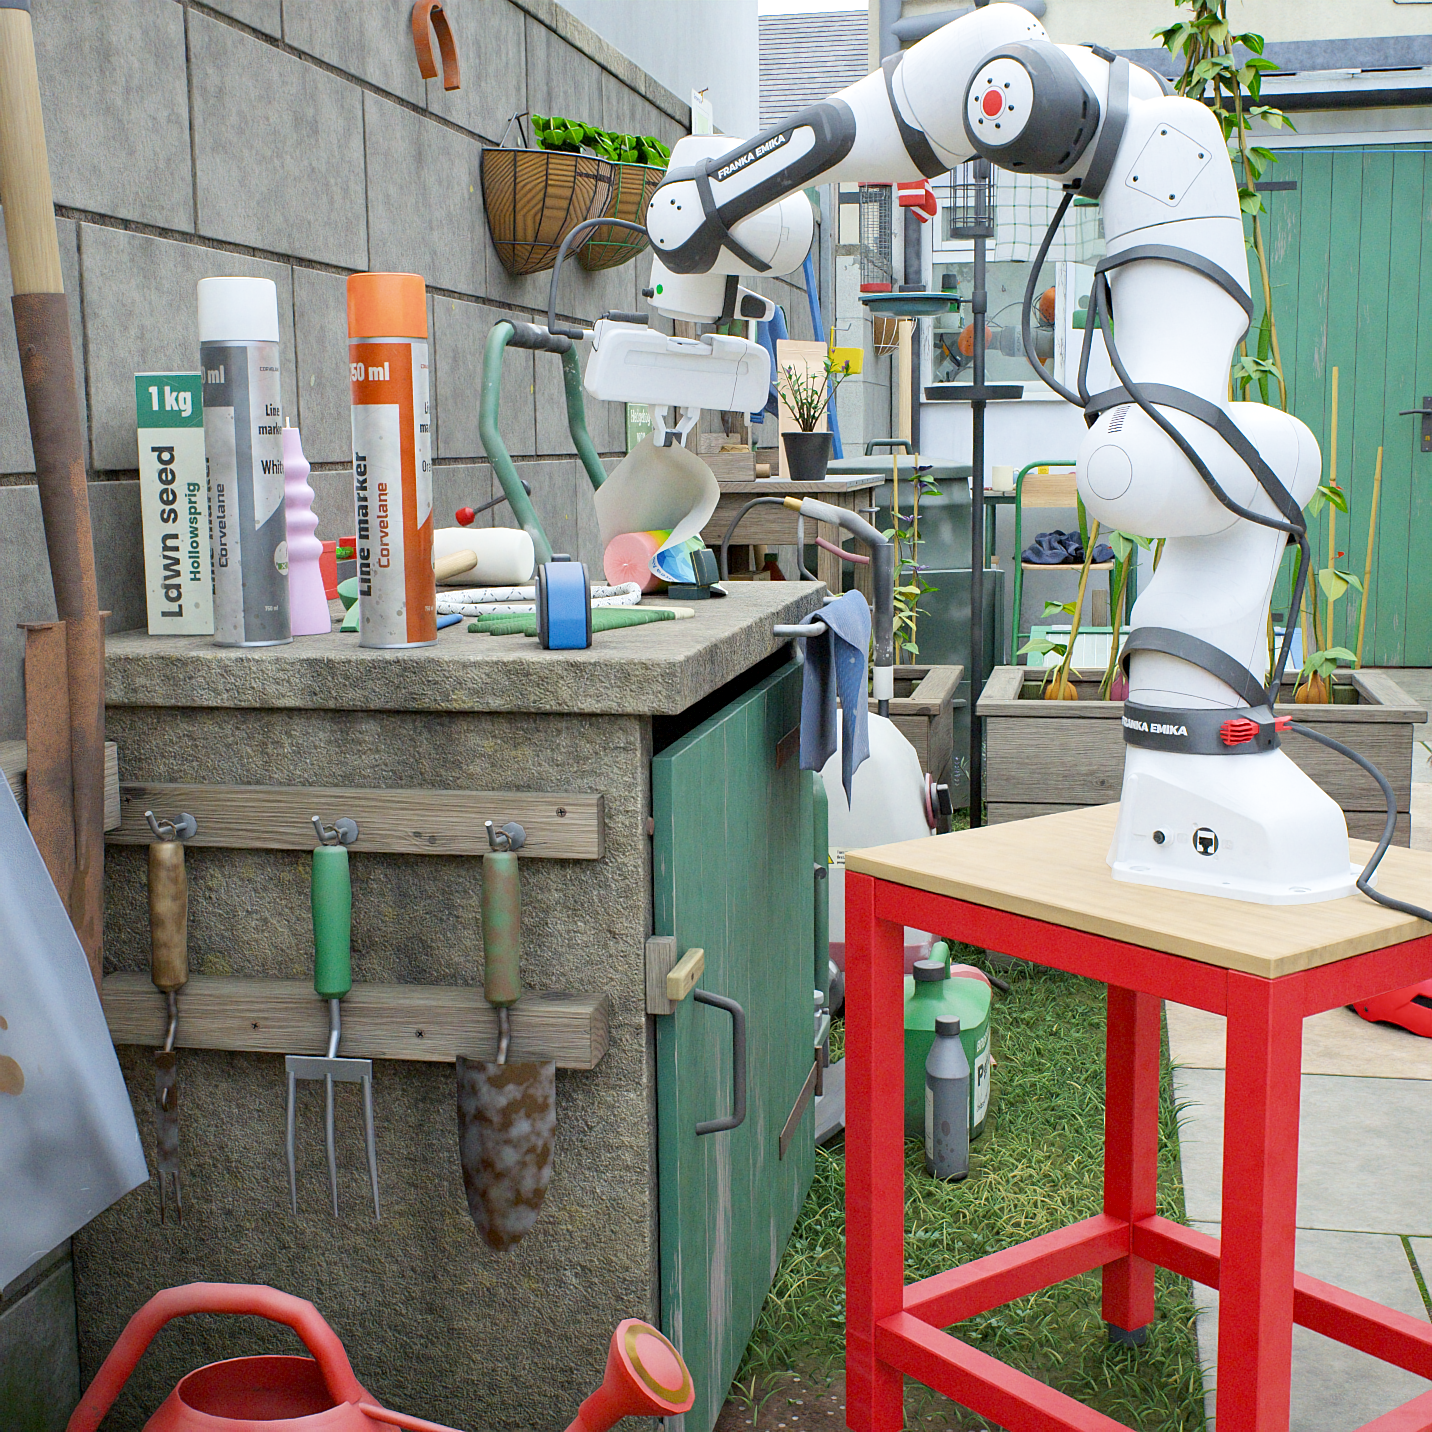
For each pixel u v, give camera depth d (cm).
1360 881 149.8
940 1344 168.2
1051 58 154.9
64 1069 132.5
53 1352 165.2
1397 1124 259.6
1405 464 747.5
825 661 212.0
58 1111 130.2
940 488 475.6
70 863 146.2
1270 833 150.5
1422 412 737.4
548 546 239.5
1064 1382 188.6
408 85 243.0
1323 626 381.6
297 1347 164.4
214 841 156.8
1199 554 160.2
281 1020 154.1
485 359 239.8
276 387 158.5
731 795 177.4
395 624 156.3
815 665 201.3
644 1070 154.6
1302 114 736.5
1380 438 747.9
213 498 158.1
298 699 154.1
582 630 154.0
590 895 153.3
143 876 160.8
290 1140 152.5
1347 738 318.3
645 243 323.9
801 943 220.5
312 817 148.4
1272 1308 138.2
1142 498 148.8
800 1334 201.0
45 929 133.8
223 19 193.1
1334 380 362.1
